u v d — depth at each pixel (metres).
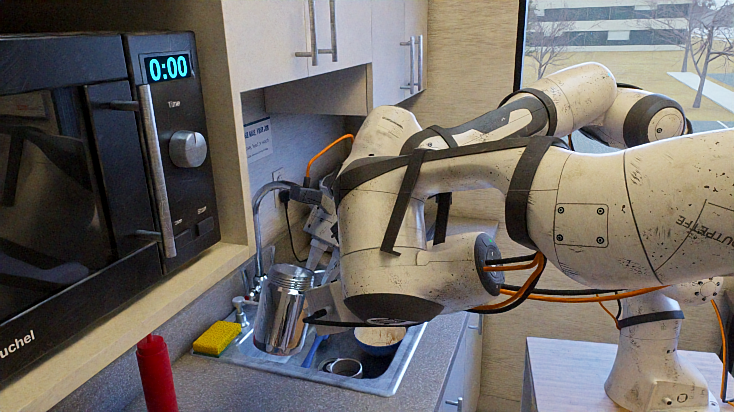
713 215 0.349
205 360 1.225
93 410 1.008
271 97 1.508
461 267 0.543
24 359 0.447
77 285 0.490
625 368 1.158
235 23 0.796
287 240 1.688
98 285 0.513
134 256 0.554
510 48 1.813
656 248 0.371
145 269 0.570
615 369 1.190
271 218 1.619
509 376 2.226
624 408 1.163
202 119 0.638
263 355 1.387
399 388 1.113
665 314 1.090
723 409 1.155
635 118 0.884
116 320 0.543
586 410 1.160
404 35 1.625
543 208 0.423
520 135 0.833
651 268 0.382
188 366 1.205
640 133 0.881
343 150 2.117
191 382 1.151
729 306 1.755
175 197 0.605
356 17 1.245
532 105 0.845
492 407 2.299
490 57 1.844
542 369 1.296
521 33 1.790
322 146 1.924
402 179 0.541
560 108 0.879
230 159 0.682
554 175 0.426
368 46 1.338
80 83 0.474
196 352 1.239
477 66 1.869
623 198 0.380
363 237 0.536
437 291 0.539
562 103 0.881
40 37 0.435
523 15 1.771
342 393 1.103
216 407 1.074
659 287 0.496
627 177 0.384
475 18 1.820
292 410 1.059
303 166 1.793
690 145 0.373
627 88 0.959
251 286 1.506
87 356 0.485
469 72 1.884
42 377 0.458
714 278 0.976
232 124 0.664
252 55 0.846
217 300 1.355
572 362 1.320
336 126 2.029
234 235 0.720
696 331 1.907
